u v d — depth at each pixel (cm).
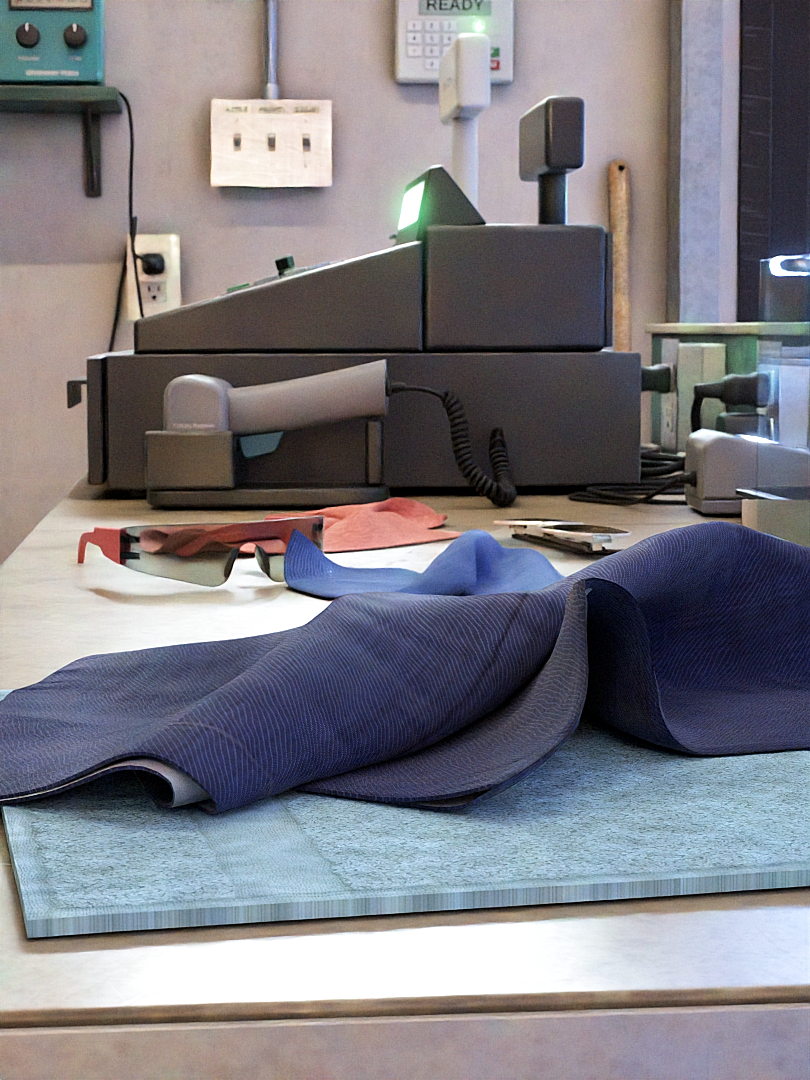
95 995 41.9
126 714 68.6
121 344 288.8
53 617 96.8
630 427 165.5
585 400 165.0
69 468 289.8
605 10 290.4
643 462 197.3
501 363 164.1
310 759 56.9
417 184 171.0
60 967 43.7
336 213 289.7
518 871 49.5
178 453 152.2
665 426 207.5
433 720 61.1
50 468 289.6
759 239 294.8
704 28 283.2
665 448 208.1
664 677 72.9
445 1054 41.4
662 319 295.2
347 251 290.4
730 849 51.5
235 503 152.7
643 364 295.6
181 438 152.1
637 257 294.1
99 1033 40.7
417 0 285.2
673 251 290.1
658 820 54.5
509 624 64.2
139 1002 41.4
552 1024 41.5
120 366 161.5
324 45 287.4
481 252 164.1
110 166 286.4
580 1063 41.7
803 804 56.3
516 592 65.4
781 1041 42.0
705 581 71.8
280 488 153.1
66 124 285.3
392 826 54.0
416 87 289.1
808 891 49.4
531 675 64.4
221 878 48.9
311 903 47.0
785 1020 42.0
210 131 287.1
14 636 90.8
